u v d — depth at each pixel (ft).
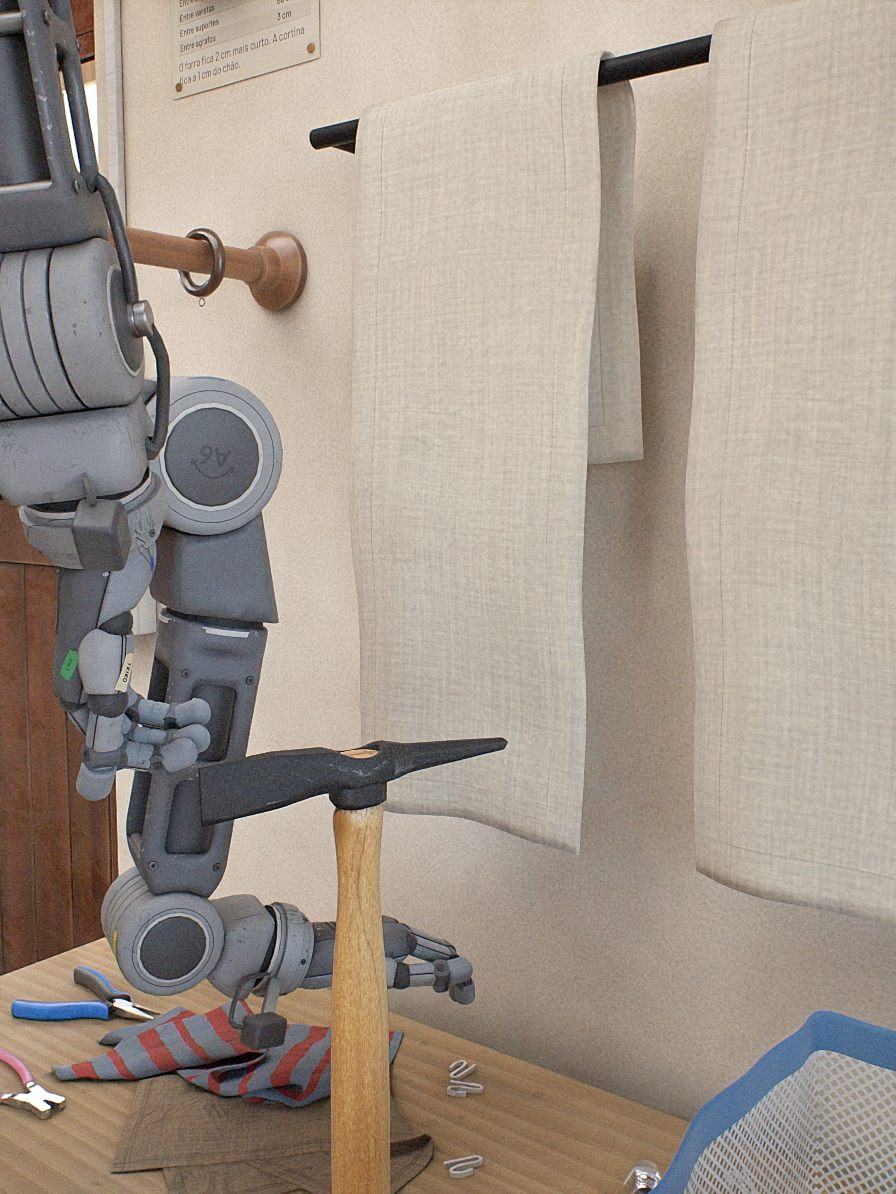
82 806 5.488
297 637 3.708
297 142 3.541
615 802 3.046
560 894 3.174
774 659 2.372
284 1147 2.725
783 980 2.802
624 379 2.743
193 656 2.499
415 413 2.908
